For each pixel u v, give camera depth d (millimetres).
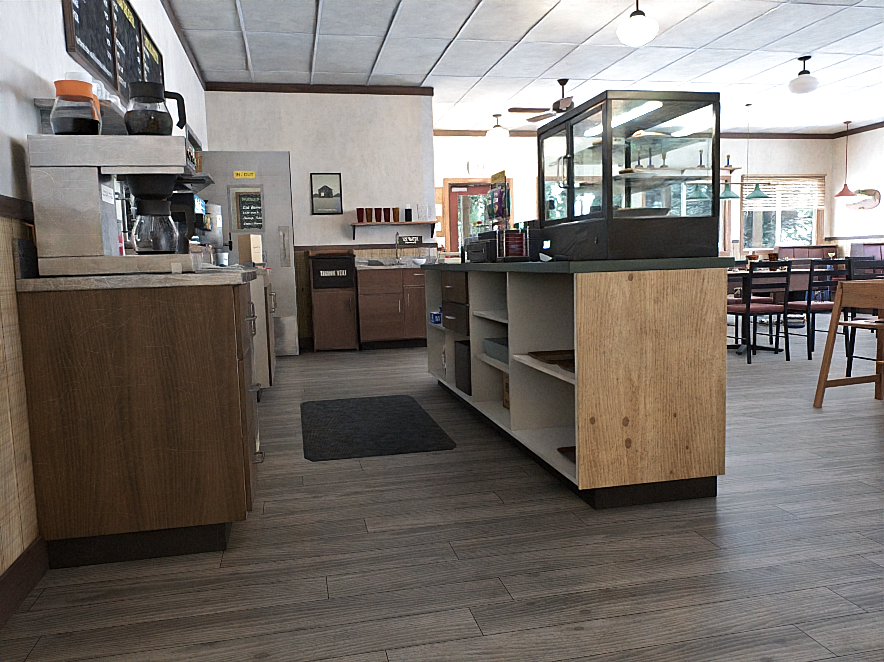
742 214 11809
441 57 6841
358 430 3921
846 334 6064
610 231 2528
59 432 2160
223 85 7525
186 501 2259
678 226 2583
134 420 2203
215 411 2252
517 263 3004
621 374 2533
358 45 6411
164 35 5081
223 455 2271
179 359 2214
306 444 3641
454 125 10313
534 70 7440
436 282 5254
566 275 3304
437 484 2937
